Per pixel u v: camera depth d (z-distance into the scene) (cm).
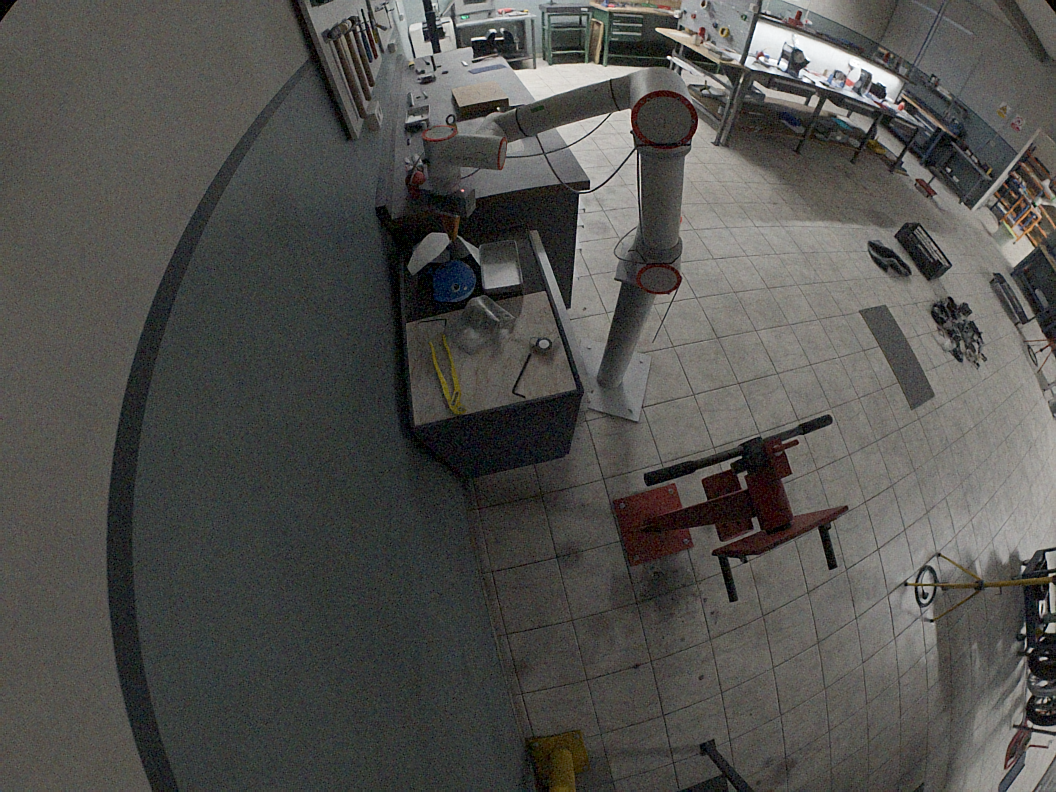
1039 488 126.0
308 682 30.8
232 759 15.6
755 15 142.4
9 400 7.6
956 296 204.8
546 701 129.7
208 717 16.1
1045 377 164.6
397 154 129.6
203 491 26.1
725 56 193.9
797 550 146.1
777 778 99.8
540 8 294.5
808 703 114.8
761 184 248.3
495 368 96.2
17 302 7.8
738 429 170.7
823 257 215.4
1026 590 89.2
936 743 78.8
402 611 63.9
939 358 180.3
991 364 175.7
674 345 189.7
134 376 19.6
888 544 139.7
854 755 94.9
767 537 62.5
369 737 36.0
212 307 31.0
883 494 150.4
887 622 123.2
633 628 140.2
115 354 17.6
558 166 118.2
